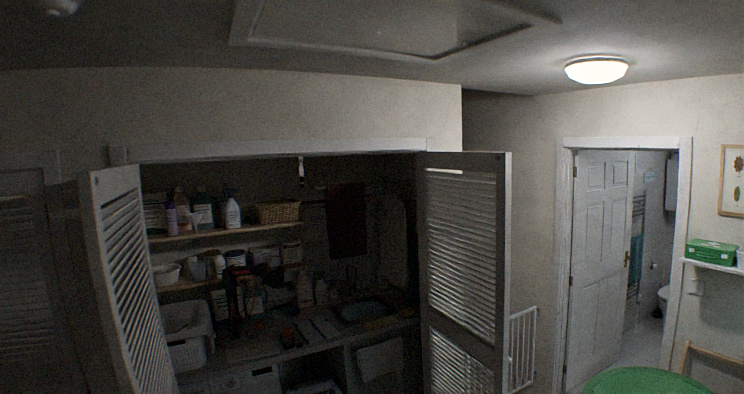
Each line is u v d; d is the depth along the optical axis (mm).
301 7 862
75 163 1124
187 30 922
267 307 2434
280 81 1582
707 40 1102
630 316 3771
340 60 1457
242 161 2285
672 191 3852
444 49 1341
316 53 1323
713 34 1032
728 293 1695
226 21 896
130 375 775
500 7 878
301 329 2155
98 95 1153
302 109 1655
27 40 724
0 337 949
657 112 1958
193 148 1384
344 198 2289
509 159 1488
